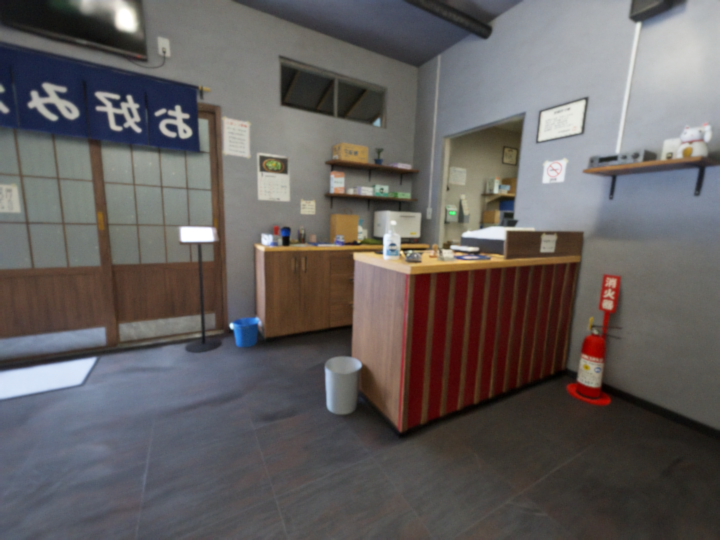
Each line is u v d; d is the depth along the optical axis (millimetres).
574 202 2193
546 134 2339
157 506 1179
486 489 1294
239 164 2760
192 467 1359
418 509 1194
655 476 1404
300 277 2740
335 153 3108
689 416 1749
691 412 1742
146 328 2658
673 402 1802
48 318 2318
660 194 1806
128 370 2172
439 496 1253
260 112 2786
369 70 3252
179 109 2423
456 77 3065
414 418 1573
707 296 1666
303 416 1722
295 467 1372
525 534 1117
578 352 2216
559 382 2195
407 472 1365
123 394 1887
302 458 1424
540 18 2348
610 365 2054
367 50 3209
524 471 1396
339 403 1733
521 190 2528
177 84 2399
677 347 1775
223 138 2670
